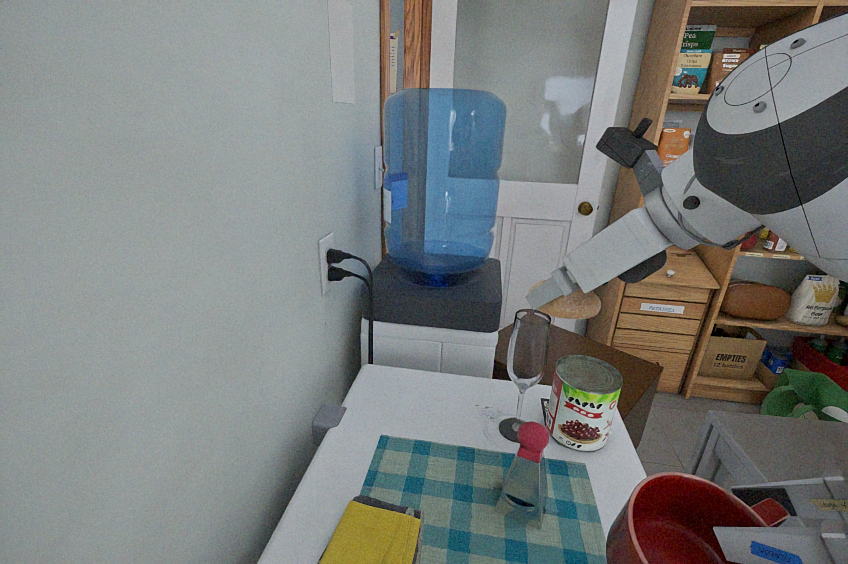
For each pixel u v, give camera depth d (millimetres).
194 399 468
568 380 621
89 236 326
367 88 998
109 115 333
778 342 2339
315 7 682
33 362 292
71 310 316
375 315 911
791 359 2163
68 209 307
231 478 558
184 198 424
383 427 675
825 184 197
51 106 289
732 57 1633
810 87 188
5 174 265
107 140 334
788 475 565
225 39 466
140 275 378
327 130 778
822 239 231
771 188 207
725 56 1635
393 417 699
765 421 668
